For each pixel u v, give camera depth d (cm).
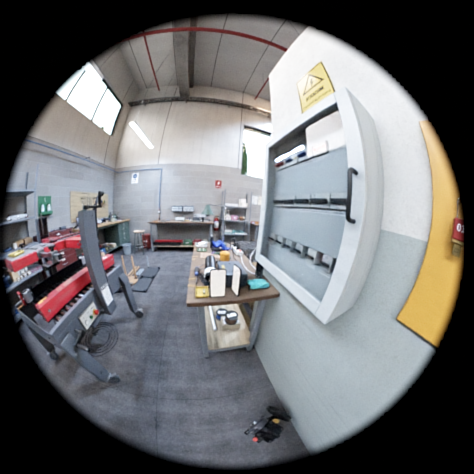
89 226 49.5
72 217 141.0
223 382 59.3
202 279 76.3
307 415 18.8
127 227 316.7
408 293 10.6
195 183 350.0
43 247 23.1
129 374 45.2
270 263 50.6
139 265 229.2
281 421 24.9
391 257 17.0
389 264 17.4
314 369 31.9
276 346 63.5
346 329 26.3
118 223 266.4
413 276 10.2
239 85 243.2
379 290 19.2
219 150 337.3
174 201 349.0
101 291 57.1
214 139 323.2
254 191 397.6
